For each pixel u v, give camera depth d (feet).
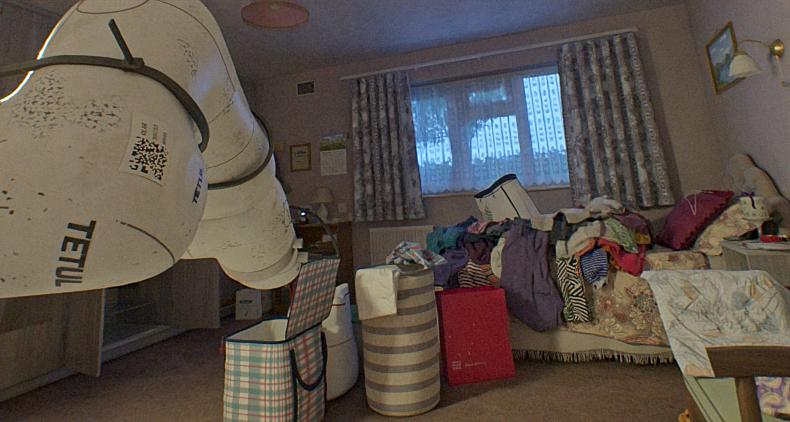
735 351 3.213
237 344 6.300
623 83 11.532
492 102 13.589
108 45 0.607
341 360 7.415
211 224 1.232
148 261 0.541
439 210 13.163
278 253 1.385
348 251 13.574
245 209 1.101
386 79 14.253
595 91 11.815
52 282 0.516
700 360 4.263
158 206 0.535
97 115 0.536
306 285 6.375
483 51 13.508
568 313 8.155
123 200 0.502
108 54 0.597
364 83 14.199
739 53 7.430
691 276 5.013
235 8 10.376
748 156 9.202
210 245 1.256
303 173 14.983
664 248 8.769
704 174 10.986
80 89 0.555
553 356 8.342
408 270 8.079
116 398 7.984
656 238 9.827
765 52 7.810
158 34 0.650
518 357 8.660
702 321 4.699
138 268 0.538
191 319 11.451
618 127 11.384
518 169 12.747
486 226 9.621
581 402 6.692
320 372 6.697
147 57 0.617
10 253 0.484
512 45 13.227
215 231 1.232
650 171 11.254
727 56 9.448
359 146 13.980
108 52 0.599
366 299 6.852
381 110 13.803
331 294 7.131
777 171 8.043
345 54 14.150
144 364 9.671
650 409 6.371
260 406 5.971
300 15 8.132
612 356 8.394
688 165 11.137
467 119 13.478
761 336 4.462
